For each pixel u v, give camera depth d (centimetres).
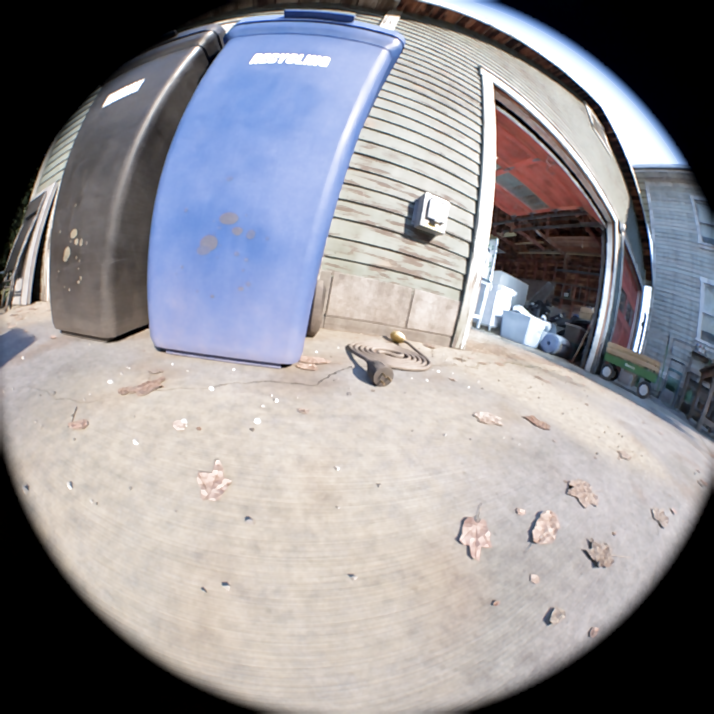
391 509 18.7
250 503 15.8
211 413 26.2
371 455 26.6
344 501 18.9
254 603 7.2
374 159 78.1
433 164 82.8
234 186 28.7
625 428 41.3
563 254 419.5
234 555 10.4
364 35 14.2
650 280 207.8
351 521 16.7
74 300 22.7
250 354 41.4
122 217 24.0
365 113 28.5
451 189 89.8
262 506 15.9
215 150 24.2
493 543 14.3
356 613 8.2
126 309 35.6
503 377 77.0
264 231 33.6
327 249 87.3
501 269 715.9
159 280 30.8
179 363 36.4
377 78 23.7
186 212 27.8
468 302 107.9
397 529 16.4
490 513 18.2
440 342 112.9
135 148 16.6
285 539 13.4
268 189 30.6
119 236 25.6
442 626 6.8
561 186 164.2
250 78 17.6
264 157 27.8
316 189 32.6
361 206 84.8
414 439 31.6
